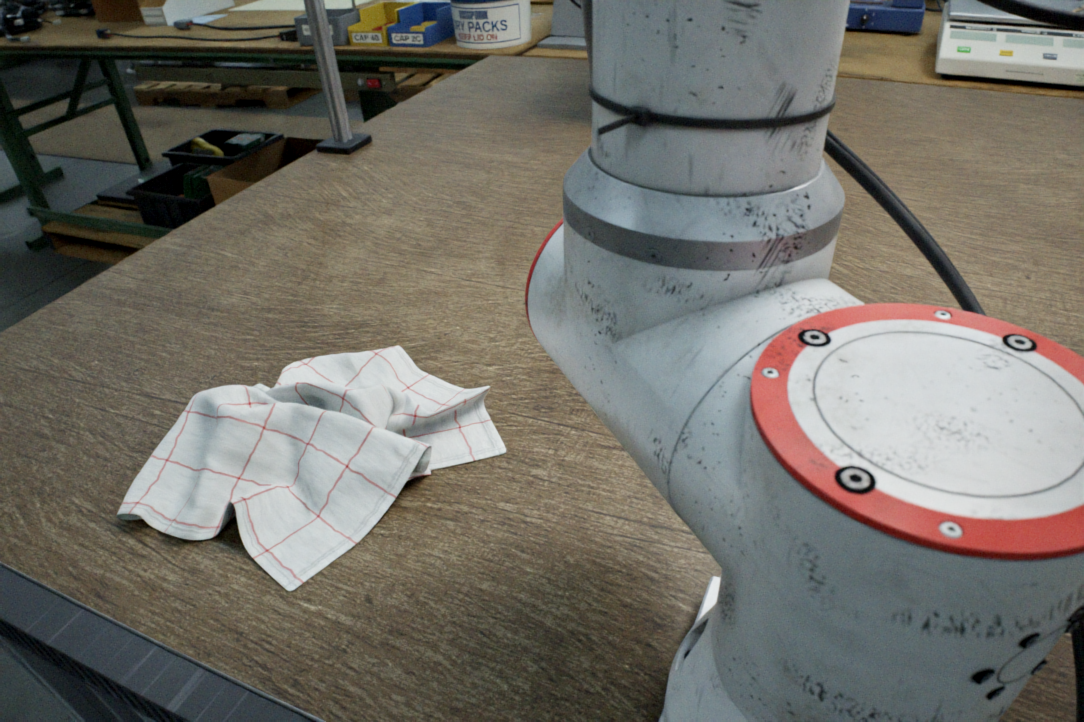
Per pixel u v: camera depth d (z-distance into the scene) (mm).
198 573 466
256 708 393
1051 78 1220
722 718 296
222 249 844
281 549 478
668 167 264
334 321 701
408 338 670
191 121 4317
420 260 789
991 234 772
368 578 458
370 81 1782
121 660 419
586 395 344
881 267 726
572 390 597
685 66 240
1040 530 177
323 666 409
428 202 910
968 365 231
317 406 559
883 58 1431
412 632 425
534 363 629
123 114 3216
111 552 484
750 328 265
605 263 290
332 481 501
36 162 3600
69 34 2281
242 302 742
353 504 499
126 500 505
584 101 1206
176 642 425
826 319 257
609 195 280
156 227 2679
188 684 406
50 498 528
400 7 1820
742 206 264
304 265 797
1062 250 737
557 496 506
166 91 4598
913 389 224
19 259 2944
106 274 815
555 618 428
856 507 187
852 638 213
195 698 398
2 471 555
